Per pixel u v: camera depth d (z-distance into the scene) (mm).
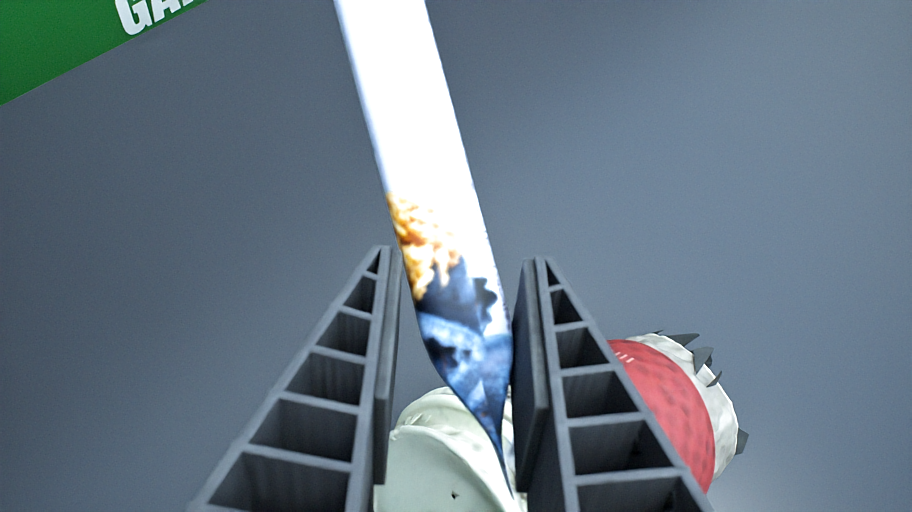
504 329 131
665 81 396
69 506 274
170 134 354
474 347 130
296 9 398
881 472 307
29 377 295
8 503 273
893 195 374
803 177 374
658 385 264
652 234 351
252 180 346
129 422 291
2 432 285
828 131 390
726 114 389
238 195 342
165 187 341
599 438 105
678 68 402
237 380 302
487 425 125
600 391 113
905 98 406
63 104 357
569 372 109
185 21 388
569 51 401
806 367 326
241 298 319
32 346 301
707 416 270
